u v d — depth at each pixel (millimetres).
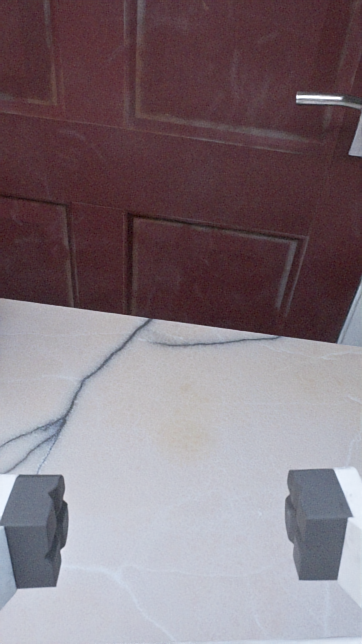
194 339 778
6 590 107
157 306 1031
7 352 729
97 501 585
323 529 106
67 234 954
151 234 923
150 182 849
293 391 722
